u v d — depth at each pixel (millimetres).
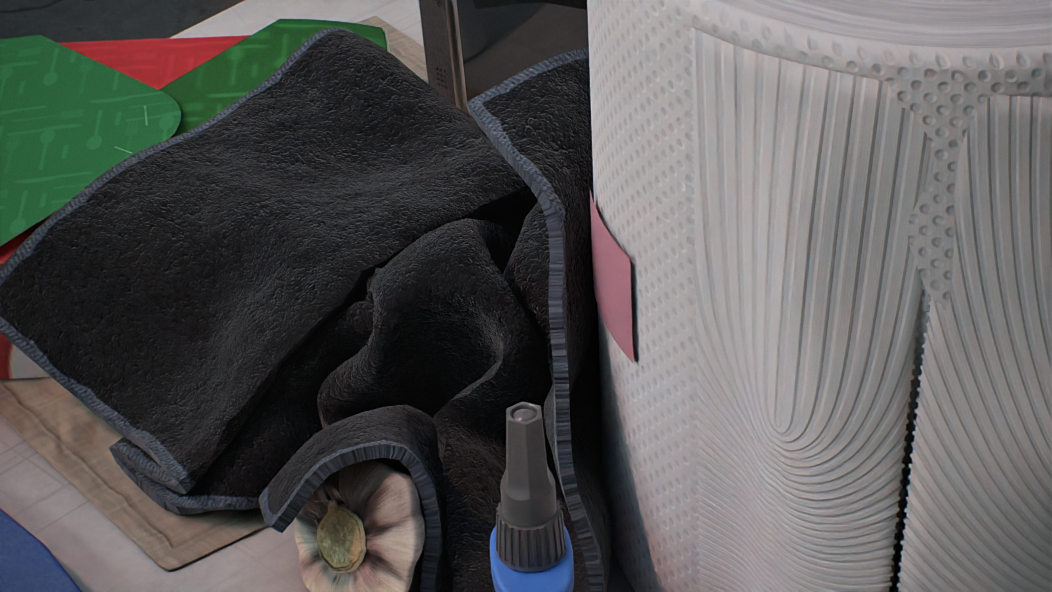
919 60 757
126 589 940
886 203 780
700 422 850
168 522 963
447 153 1016
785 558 837
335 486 915
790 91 771
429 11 1134
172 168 1019
